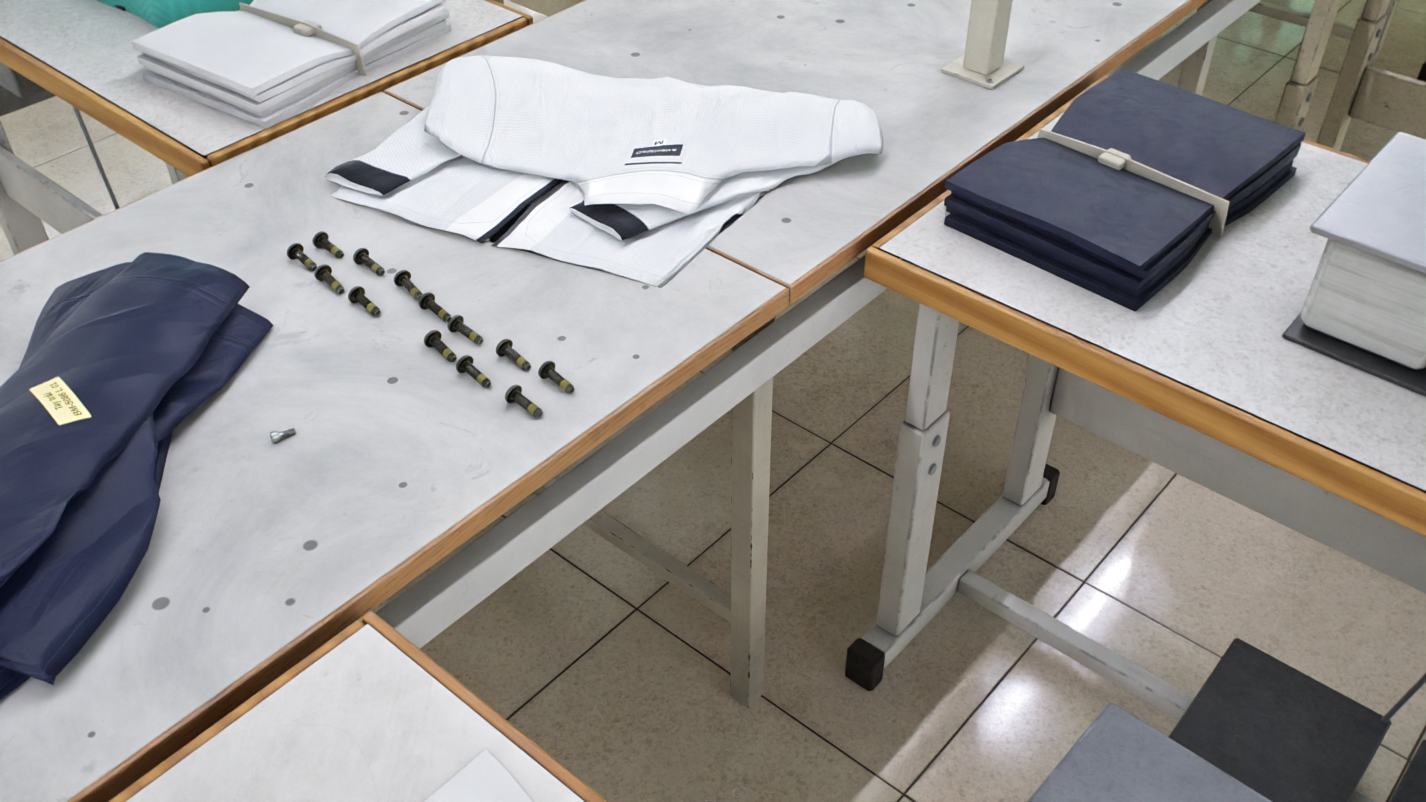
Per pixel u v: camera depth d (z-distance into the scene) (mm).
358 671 978
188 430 1188
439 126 1528
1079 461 2238
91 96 1689
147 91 1696
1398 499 1128
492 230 1433
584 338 1289
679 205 1427
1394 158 1297
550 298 1341
